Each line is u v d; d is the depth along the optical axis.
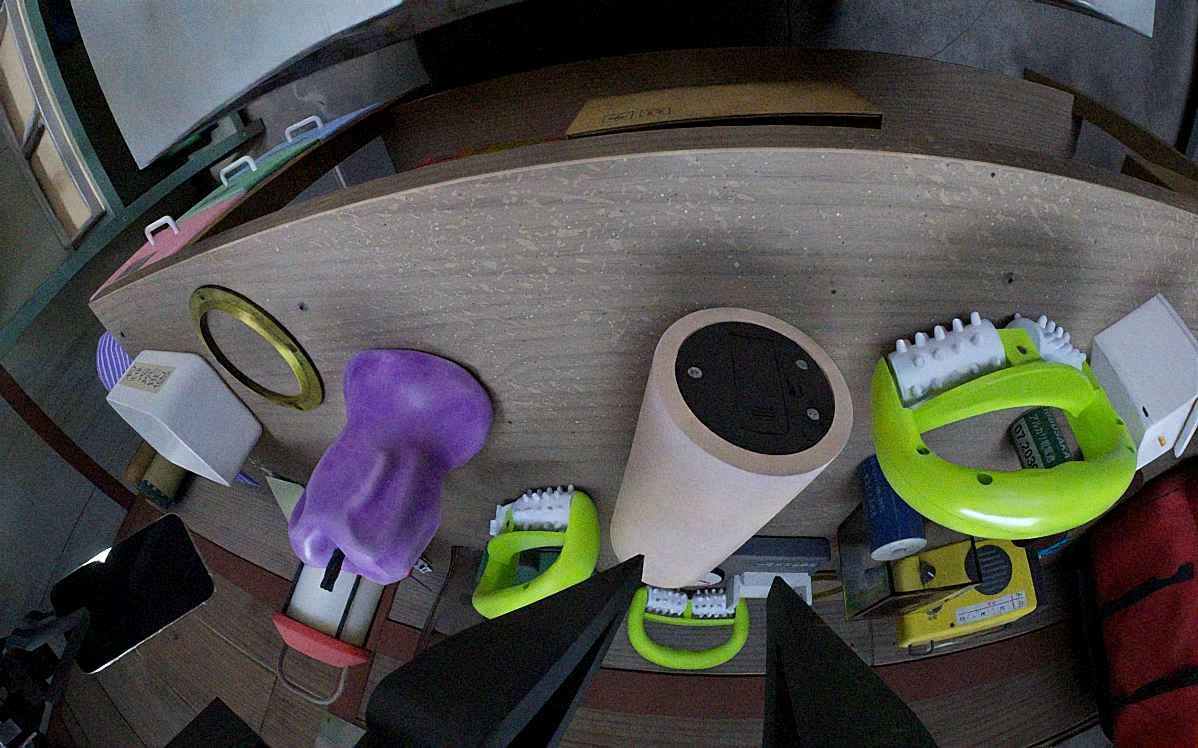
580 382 0.221
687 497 0.146
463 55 0.773
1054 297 0.126
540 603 0.083
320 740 0.421
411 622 0.572
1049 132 0.457
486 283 0.183
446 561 0.556
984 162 0.103
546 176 0.144
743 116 0.471
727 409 0.136
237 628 0.566
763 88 0.545
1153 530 0.173
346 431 0.200
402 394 0.205
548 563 0.401
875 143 0.118
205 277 0.210
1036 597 0.237
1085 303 0.121
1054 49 0.429
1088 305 0.121
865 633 0.439
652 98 0.586
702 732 0.405
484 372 0.228
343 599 0.310
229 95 0.232
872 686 0.053
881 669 0.395
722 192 0.137
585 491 0.309
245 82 0.225
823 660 0.063
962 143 0.115
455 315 0.200
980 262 0.129
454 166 0.163
